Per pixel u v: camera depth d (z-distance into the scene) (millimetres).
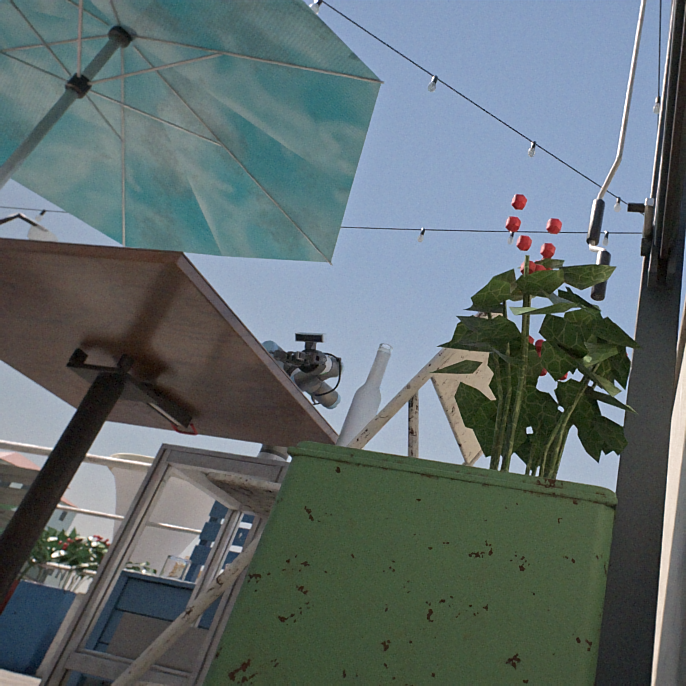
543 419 636
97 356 1437
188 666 1606
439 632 389
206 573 2097
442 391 1155
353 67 2397
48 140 3208
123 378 1383
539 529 417
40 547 3077
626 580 849
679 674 819
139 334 1292
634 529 883
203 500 3797
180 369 1408
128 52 2883
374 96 2473
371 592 405
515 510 425
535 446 606
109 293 1165
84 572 2990
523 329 566
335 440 1634
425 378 1075
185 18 2535
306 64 2496
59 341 1405
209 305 1130
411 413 1066
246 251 3555
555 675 372
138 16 2654
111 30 2768
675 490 1284
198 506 3789
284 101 2700
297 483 449
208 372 1392
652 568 853
